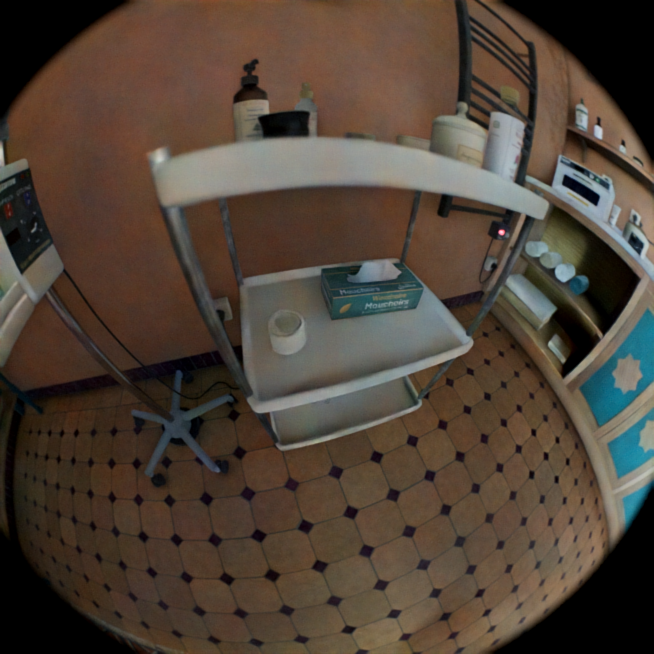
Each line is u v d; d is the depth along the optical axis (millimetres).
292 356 440
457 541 395
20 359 432
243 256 613
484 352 953
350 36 213
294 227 597
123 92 173
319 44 230
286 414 683
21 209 87
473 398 782
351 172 130
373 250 736
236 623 201
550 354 768
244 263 630
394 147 121
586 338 702
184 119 300
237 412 771
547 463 489
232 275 645
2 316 80
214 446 672
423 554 390
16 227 87
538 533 279
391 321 509
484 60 206
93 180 290
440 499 523
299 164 119
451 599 221
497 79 258
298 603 294
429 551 394
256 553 422
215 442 683
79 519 301
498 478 524
